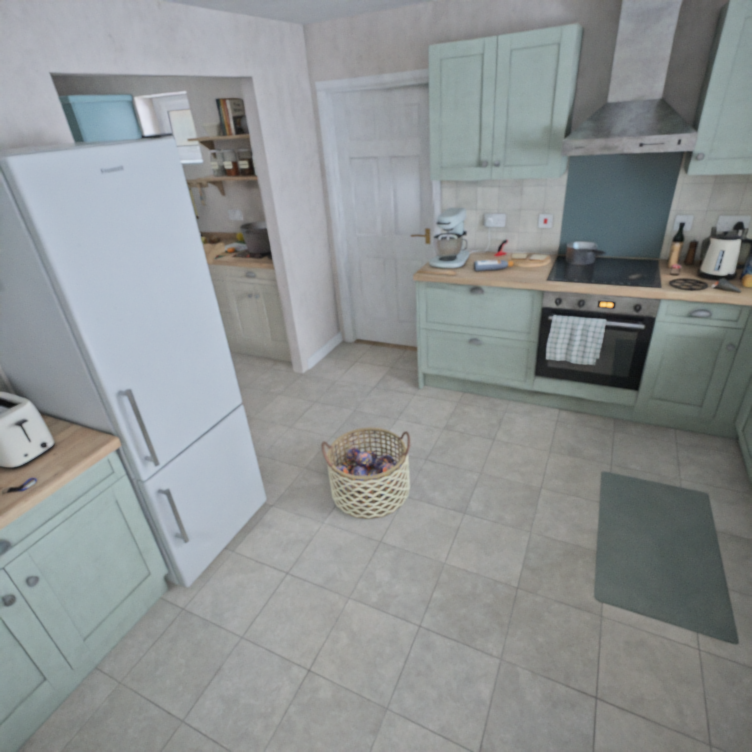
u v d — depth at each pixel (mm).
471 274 3017
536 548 2258
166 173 1727
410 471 2794
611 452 2804
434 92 2816
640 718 1633
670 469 2647
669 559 2148
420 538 2361
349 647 1916
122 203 1592
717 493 2471
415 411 3330
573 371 2962
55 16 1913
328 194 3771
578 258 2978
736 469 2610
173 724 1728
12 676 1583
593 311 2762
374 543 2356
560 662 1806
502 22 2781
